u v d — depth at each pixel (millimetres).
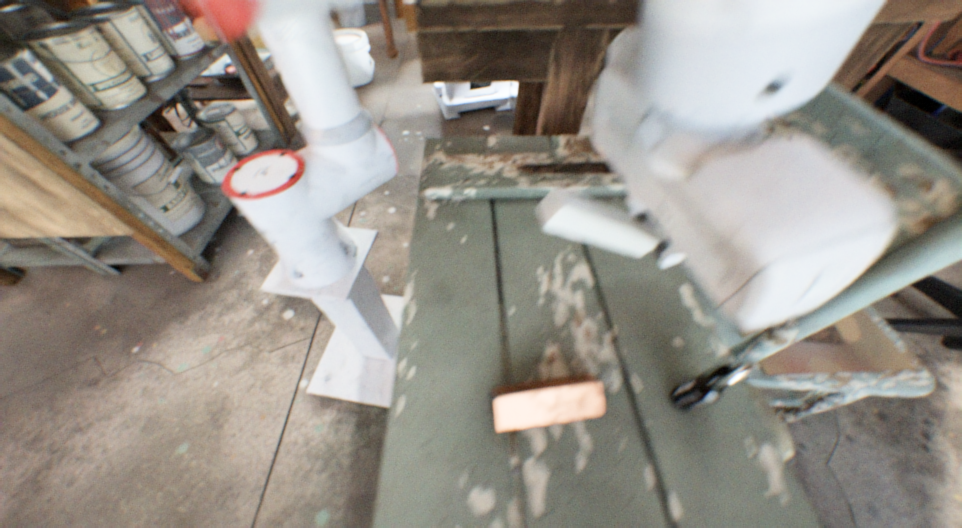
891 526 736
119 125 921
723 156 160
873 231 121
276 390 942
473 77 565
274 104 1635
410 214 1401
